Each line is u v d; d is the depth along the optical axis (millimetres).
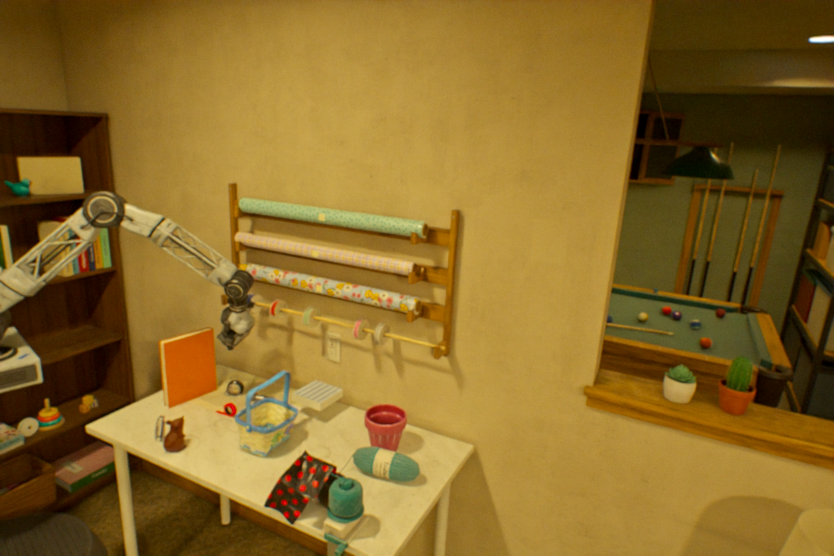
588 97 1452
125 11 2171
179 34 2067
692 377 1533
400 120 1721
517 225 1621
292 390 2160
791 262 4519
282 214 1918
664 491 1594
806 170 4336
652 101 4728
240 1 1903
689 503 1568
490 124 1591
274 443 1721
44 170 2265
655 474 1595
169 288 2425
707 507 1547
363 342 1987
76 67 2384
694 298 3602
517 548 1876
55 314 2556
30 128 2328
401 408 1814
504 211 1630
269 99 1940
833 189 3846
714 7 2626
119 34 2216
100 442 2828
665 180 4788
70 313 2620
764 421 1461
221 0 1940
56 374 2608
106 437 1800
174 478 2713
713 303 3518
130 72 2235
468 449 1821
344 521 1380
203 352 2048
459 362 1818
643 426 1580
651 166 4773
